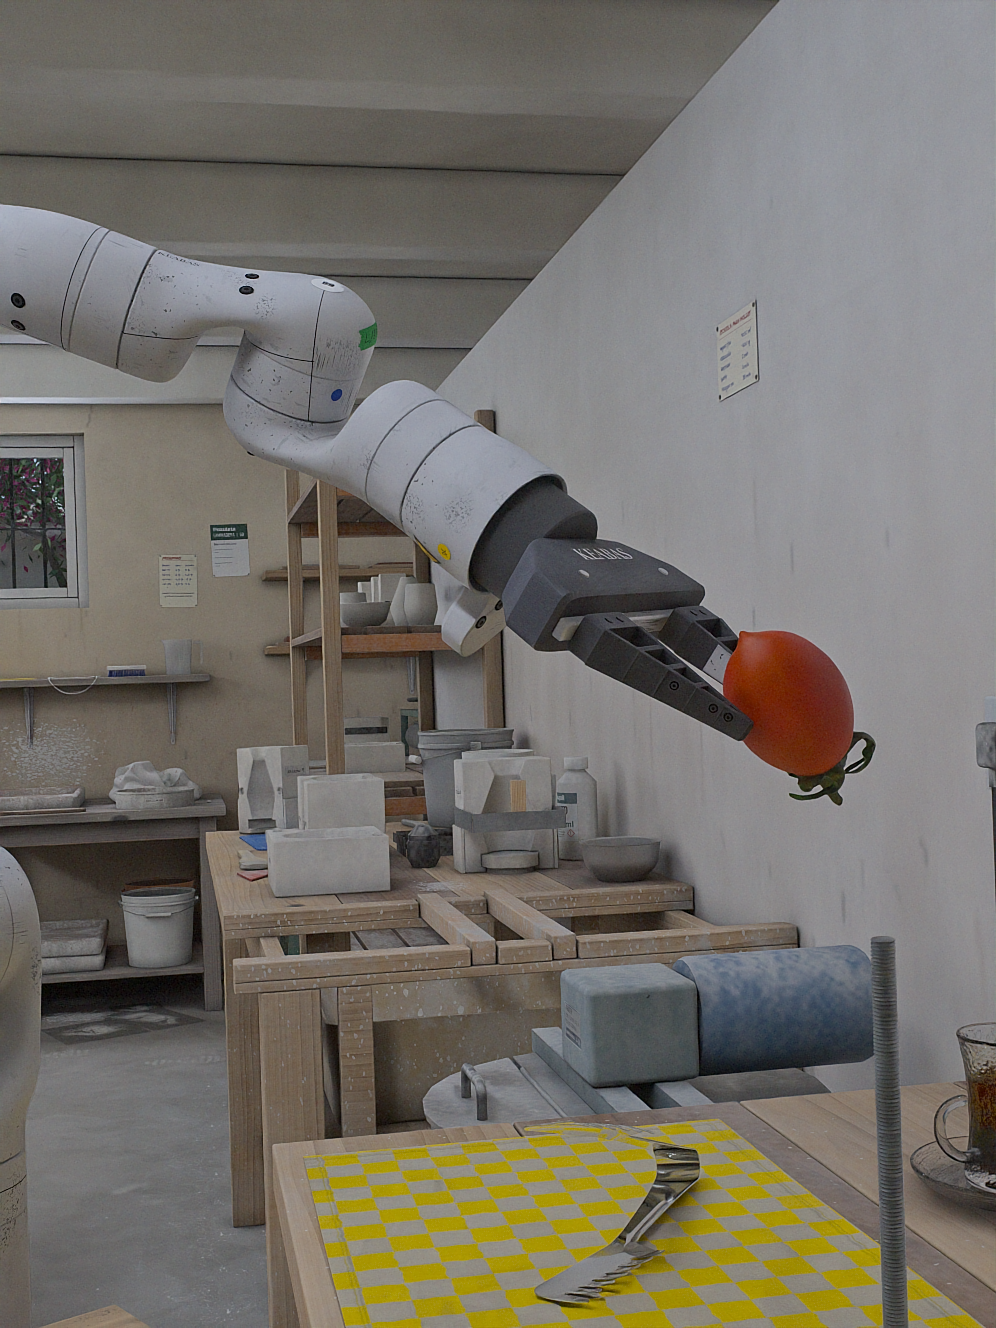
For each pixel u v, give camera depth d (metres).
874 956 0.598
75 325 0.826
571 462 2.975
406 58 2.973
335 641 3.561
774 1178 0.984
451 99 3.052
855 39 1.712
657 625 0.788
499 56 3.009
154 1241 3.293
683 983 1.470
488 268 5.128
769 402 1.990
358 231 4.057
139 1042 5.147
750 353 2.044
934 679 1.581
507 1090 1.539
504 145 3.943
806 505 1.884
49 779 6.149
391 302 5.184
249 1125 3.370
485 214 4.126
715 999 1.477
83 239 0.823
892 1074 0.596
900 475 1.640
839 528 1.794
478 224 4.122
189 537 6.270
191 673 6.265
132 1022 5.458
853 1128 1.087
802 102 1.858
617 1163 1.024
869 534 1.717
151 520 6.241
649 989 1.461
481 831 2.489
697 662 0.786
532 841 2.594
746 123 2.037
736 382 2.097
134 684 6.220
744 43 2.035
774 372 1.970
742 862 2.137
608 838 2.495
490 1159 1.042
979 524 1.483
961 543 1.518
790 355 1.918
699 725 2.295
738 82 2.061
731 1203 0.940
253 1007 3.375
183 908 5.658
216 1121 4.185
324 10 2.942
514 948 1.869
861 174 1.708
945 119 1.522
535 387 3.245
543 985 2.263
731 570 2.144
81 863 6.170
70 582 6.257
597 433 2.789
